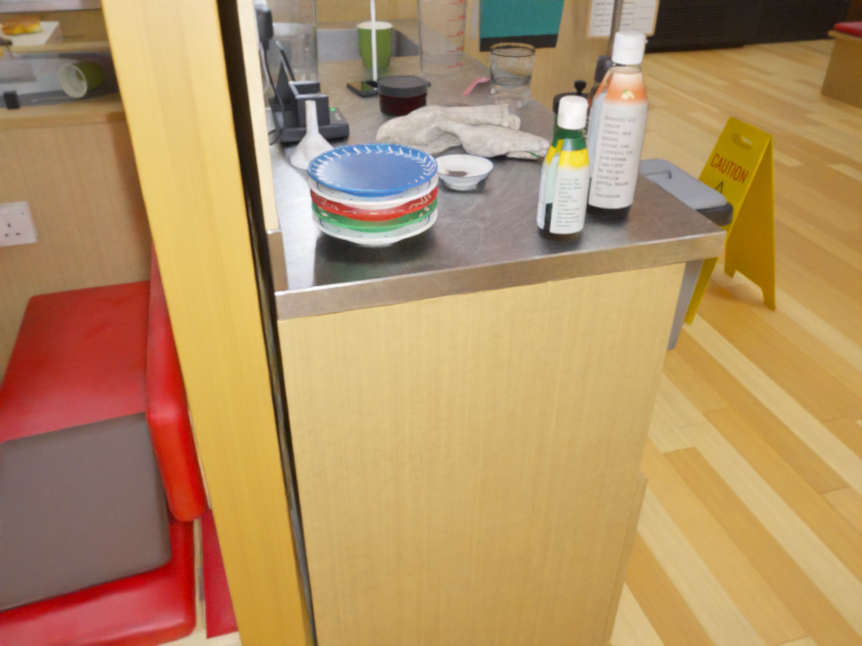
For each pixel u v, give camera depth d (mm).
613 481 1073
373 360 831
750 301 2504
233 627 1006
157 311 962
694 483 1775
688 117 4262
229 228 679
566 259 835
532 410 947
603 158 871
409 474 943
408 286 793
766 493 1749
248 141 799
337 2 1935
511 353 886
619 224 897
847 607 1485
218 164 645
